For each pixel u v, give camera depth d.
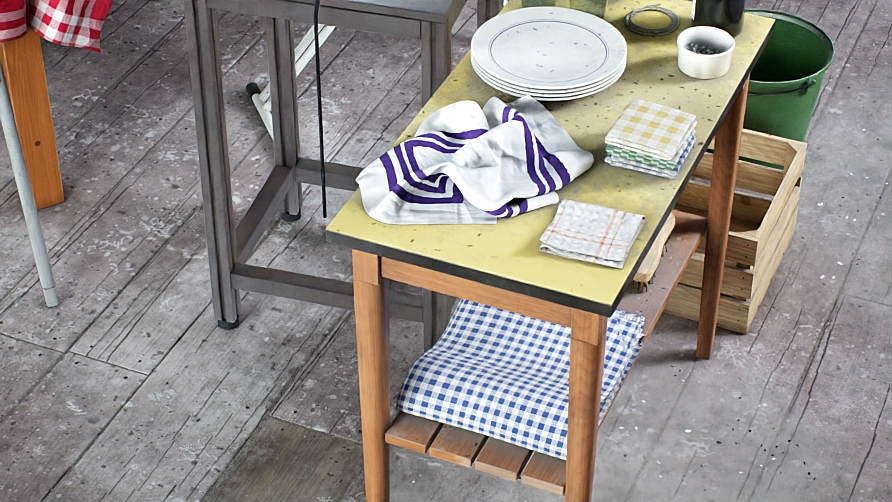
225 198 3.353
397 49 4.331
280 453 3.276
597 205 2.651
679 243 3.259
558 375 2.927
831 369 3.453
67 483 3.216
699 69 2.924
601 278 2.542
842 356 3.482
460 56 4.309
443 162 2.645
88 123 4.085
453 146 2.786
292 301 3.607
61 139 4.037
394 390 3.405
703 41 2.983
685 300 3.541
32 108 3.694
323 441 3.301
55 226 3.792
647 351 3.491
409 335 3.527
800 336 3.528
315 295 3.422
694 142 2.787
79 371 3.444
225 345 3.504
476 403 2.861
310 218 3.817
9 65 3.617
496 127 2.747
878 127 4.084
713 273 3.349
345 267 3.690
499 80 2.865
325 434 3.316
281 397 3.393
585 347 2.601
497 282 2.556
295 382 3.421
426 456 3.273
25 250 3.730
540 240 2.583
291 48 3.574
